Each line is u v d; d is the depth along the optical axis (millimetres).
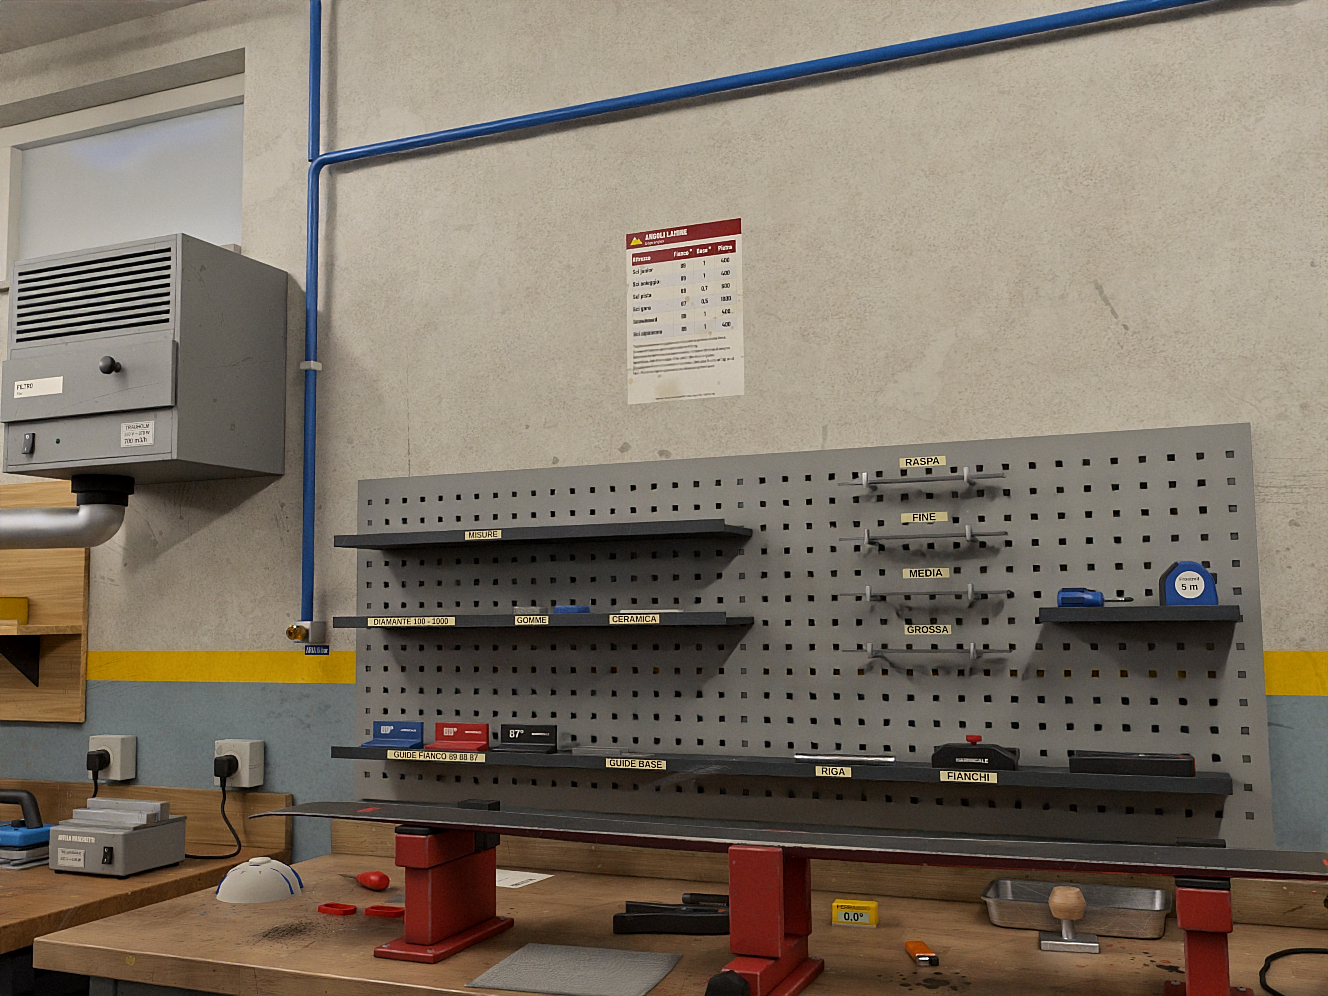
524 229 2223
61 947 1655
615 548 2084
